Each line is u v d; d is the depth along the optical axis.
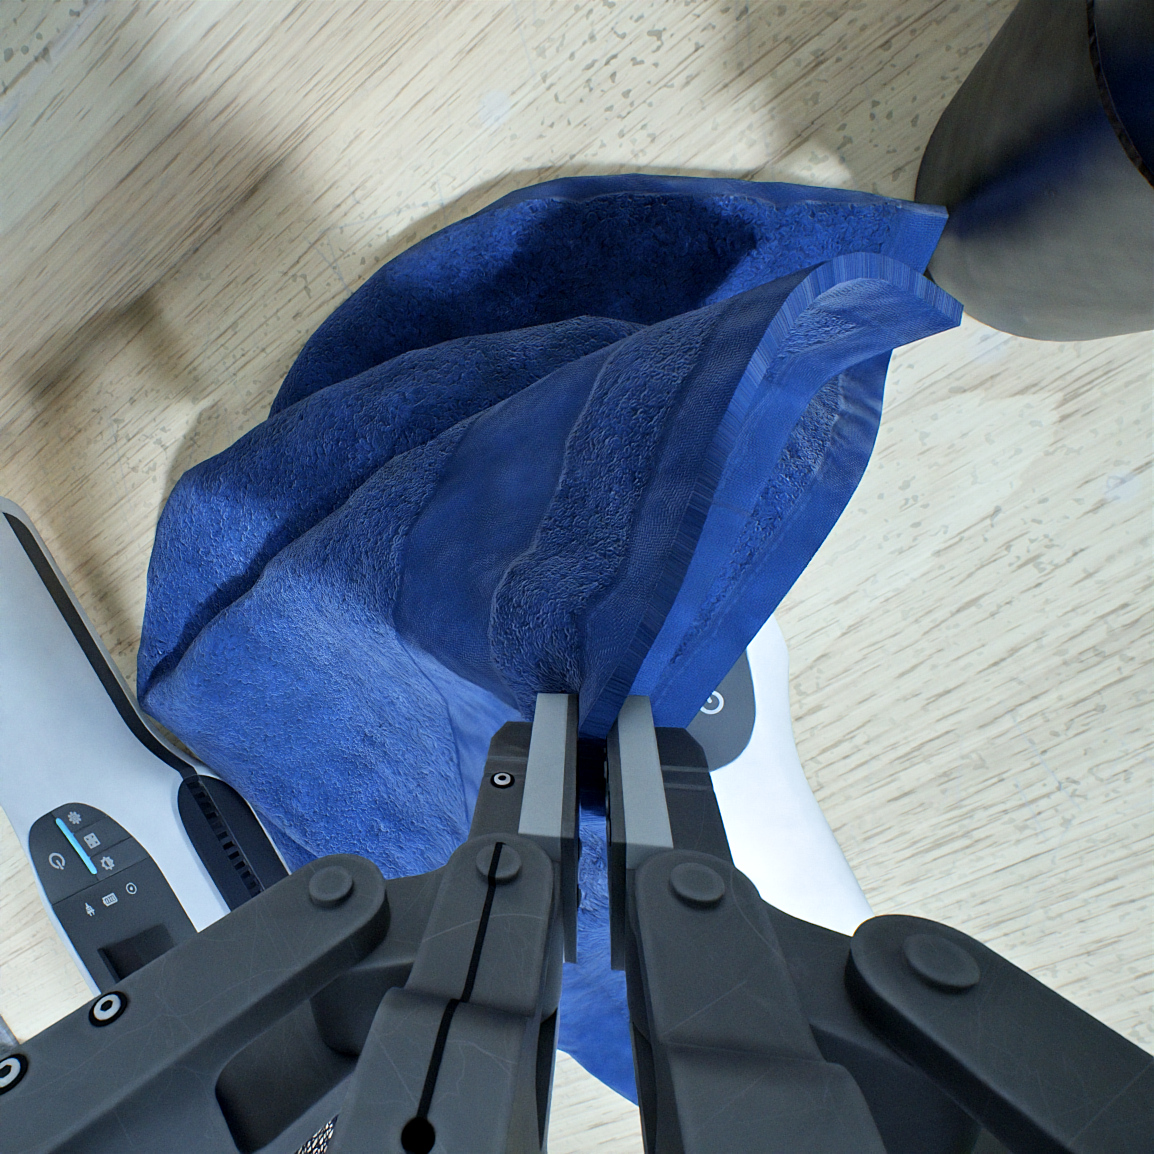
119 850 0.200
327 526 0.157
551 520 0.118
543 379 0.134
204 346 0.227
